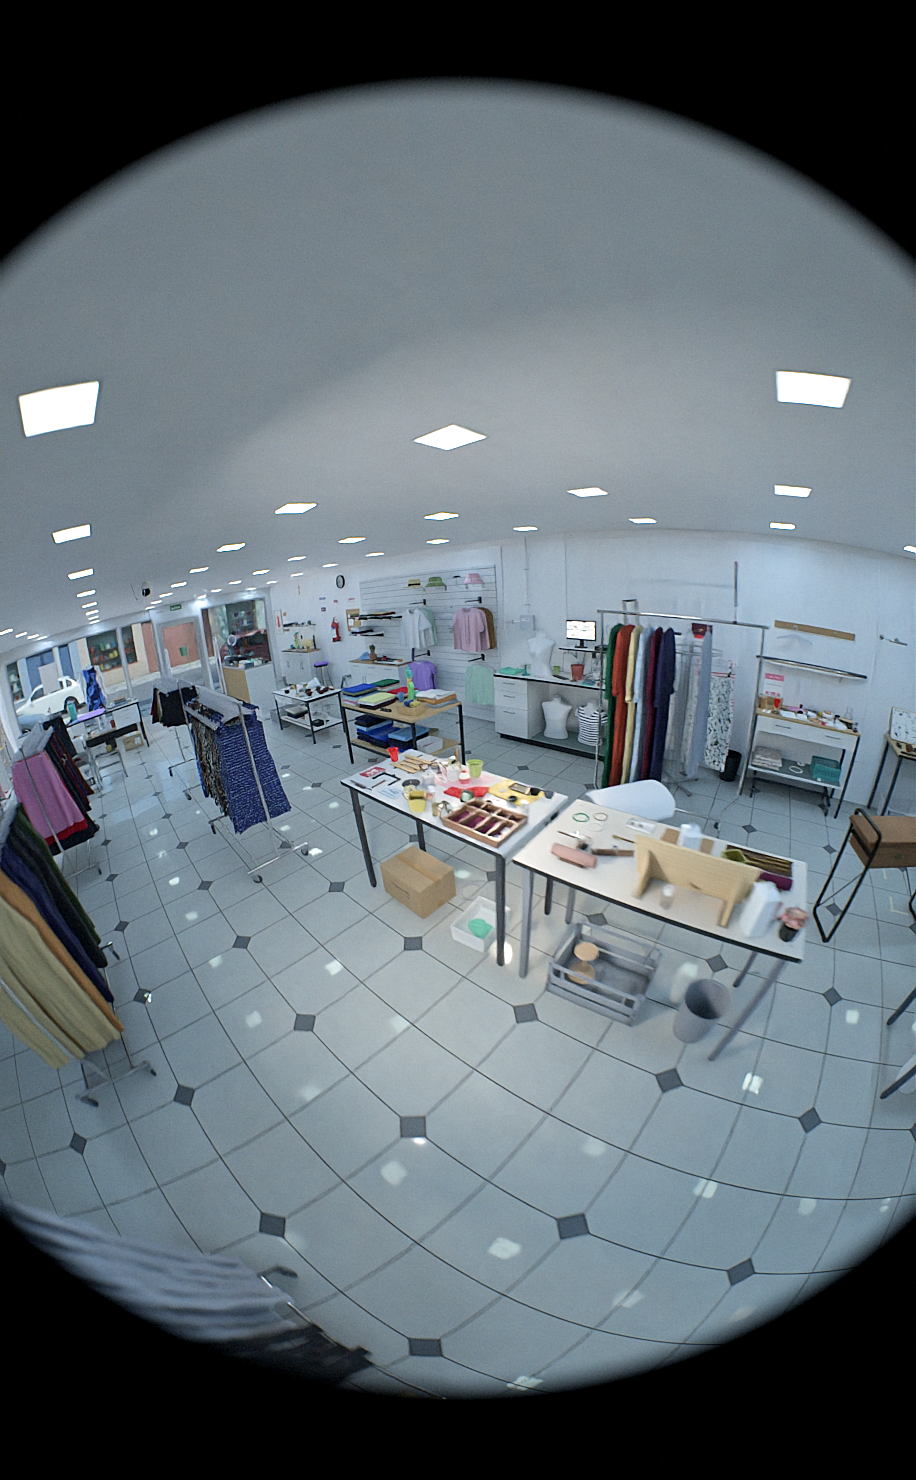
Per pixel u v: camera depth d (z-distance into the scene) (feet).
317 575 25.332
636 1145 3.099
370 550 16.360
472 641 17.160
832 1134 1.830
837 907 5.919
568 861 5.105
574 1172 2.918
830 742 8.565
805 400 1.829
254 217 0.492
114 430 1.970
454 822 6.032
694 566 11.222
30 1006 2.434
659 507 8.124
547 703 15.758
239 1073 4.289
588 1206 2.381
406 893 7.991
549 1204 2.515
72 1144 1.719
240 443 3.317
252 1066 4.465
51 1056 2.473
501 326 1.864
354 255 0.994
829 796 9.971
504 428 3.987
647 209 0.496
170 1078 3.831
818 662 9.319
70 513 3.164
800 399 1.854
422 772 8.053
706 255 0.699
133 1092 3.302
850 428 1.887
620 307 1.459
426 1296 1.224
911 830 4.199
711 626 10.052
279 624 31.053
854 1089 2.282
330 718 19.274
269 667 23.598
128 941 6.533
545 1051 4.865
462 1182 2.954
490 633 17.192
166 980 5.787
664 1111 3.481
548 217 0.720
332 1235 2.025
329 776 14.637
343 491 6.332
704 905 3.992
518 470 5.856
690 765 8.212
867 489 3.154
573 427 3.859
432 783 7.381
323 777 14.581
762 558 9.577
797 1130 2.261
